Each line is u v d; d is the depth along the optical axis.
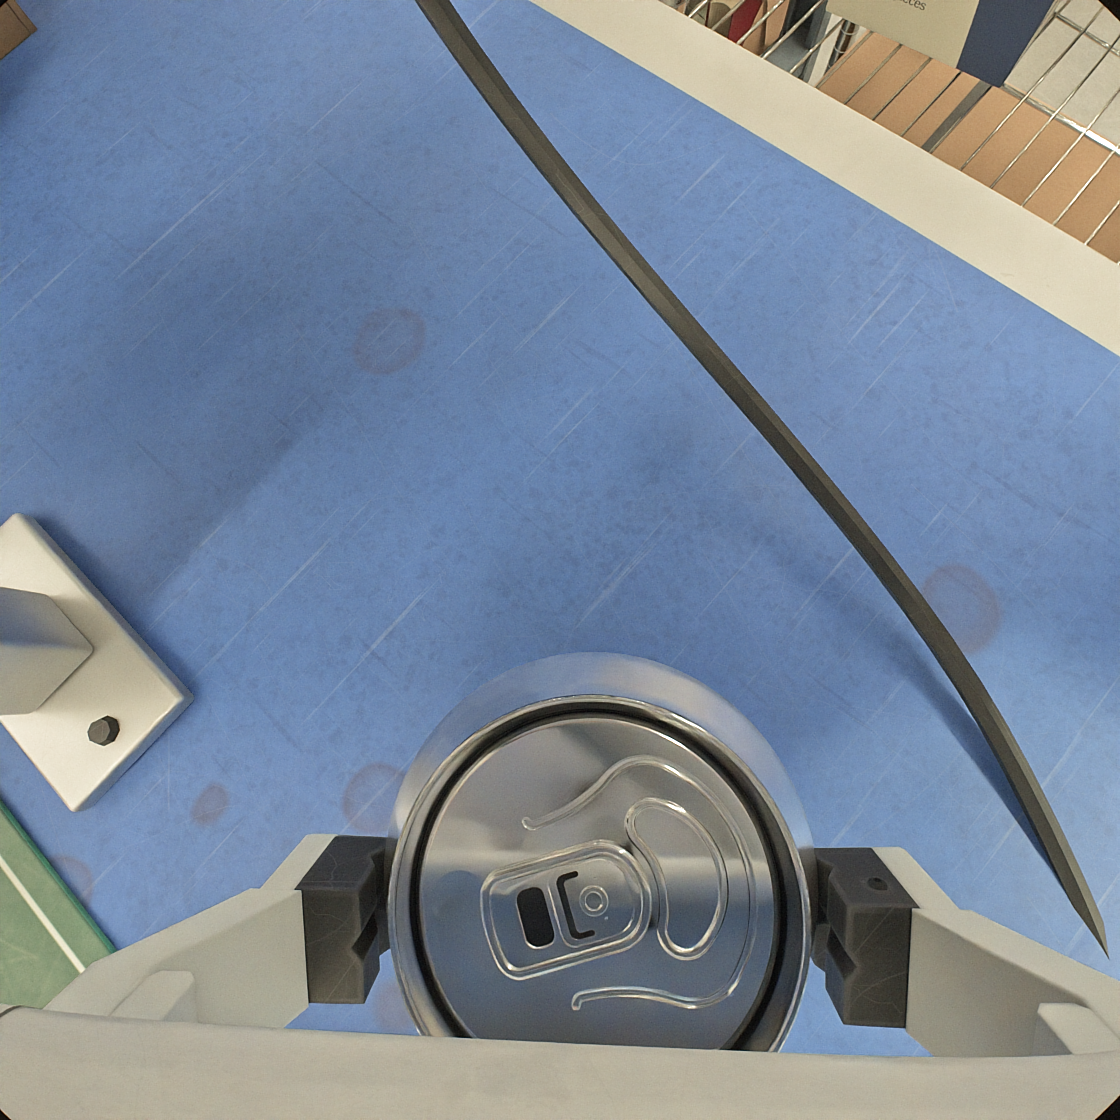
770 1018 0.073
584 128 0.240
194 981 0.067
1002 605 0.188
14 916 0.189
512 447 0.213
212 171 0.251
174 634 0.208
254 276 0.238
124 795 0.198
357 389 0.223
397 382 0.222
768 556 0.197
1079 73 1.237
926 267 0.215
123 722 0.195
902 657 0.187
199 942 0.073
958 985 0.074
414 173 0.242
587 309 0.223
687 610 0.196
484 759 0.083
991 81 0.476
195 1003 0.067
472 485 0.211
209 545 0.214
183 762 0.198
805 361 0.211
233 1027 0.053
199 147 0.255
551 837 0.080
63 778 0.192
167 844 0.193
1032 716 0.181
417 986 0.076
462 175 0.240
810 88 0.238
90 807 0.195
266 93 0.258
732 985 0.075
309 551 0.211
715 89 0.242
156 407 0.229
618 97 0.242
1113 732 0.178
